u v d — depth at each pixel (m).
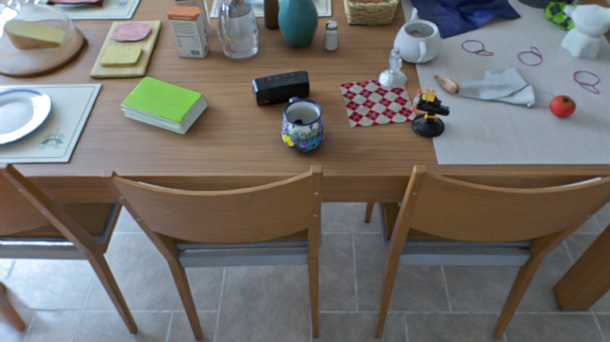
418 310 1.613
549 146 1.074
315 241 1.157
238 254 1.267
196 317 1.477
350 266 1.729
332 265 1.733
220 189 1.109
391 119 1.144
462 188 0.885
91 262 1.300
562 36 1.358
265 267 1.733
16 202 1.006
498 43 1.341
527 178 1.031
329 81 1.246
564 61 1.280
